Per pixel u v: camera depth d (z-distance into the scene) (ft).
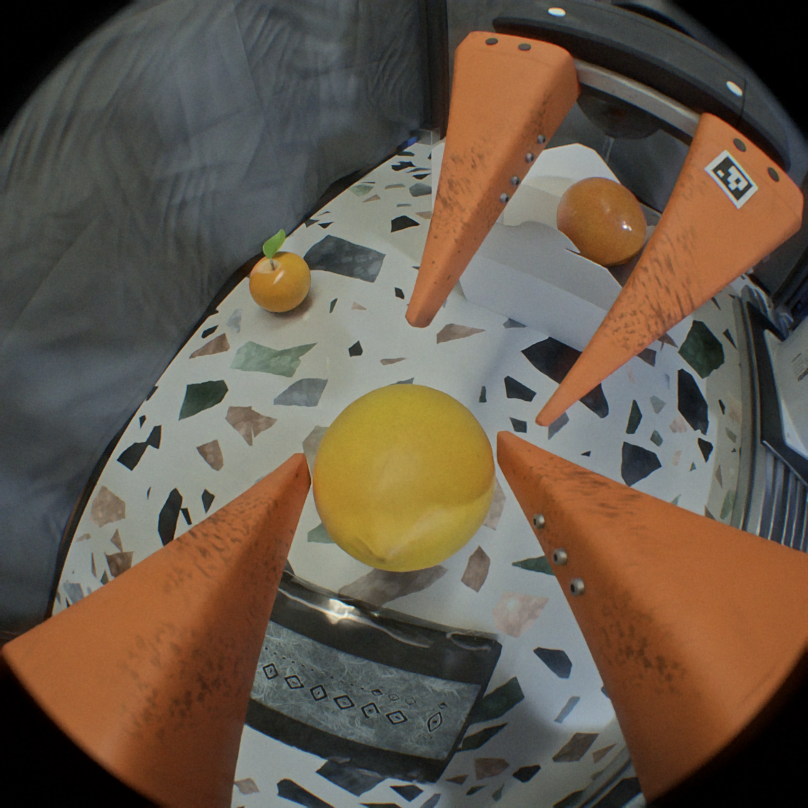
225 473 0.708
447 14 0.748
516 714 0.431
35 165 0.199
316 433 0.741
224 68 0.462
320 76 0.785
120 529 0.642
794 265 0.647
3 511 0.362
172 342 0.854
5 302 0.289
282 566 0.223
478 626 0.540
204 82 0.460
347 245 1.013
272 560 0.208
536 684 0.462
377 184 1.187
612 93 0.196
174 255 0.741
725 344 0.777
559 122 0.253
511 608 0.551
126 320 0.664
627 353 0.222
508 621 0.539
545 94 0.206
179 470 0.715
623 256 0.622
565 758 0.335
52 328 0.451
